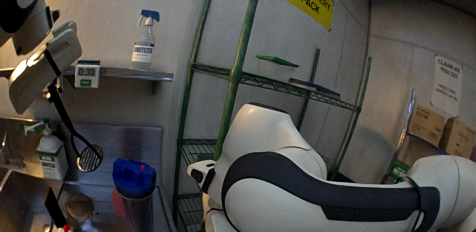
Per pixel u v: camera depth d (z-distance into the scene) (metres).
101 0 0.478
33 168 0.421
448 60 0.618
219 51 0.861
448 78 0.666
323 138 1.642
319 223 0.118
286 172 0.141
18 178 0.305
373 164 1.548
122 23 0.583
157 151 0.854
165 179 0.958
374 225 0.095
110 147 0.718
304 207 0.125
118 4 0.534
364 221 0.099
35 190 0.395
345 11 1.232
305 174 0.142
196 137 0.968
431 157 0.115
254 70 0.998
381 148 1.481
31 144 0.432
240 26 0.860
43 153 0.403
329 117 1.572
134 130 0.760
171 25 0.700
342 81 1.506
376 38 1.476
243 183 0.149
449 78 0.652
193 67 0.796
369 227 0.097
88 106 0.624
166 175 0.951
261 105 0.251
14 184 0.260
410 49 1.087
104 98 0.658
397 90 1.314
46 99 0.195
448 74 0.657
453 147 0.501
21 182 0.321
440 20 0.553
